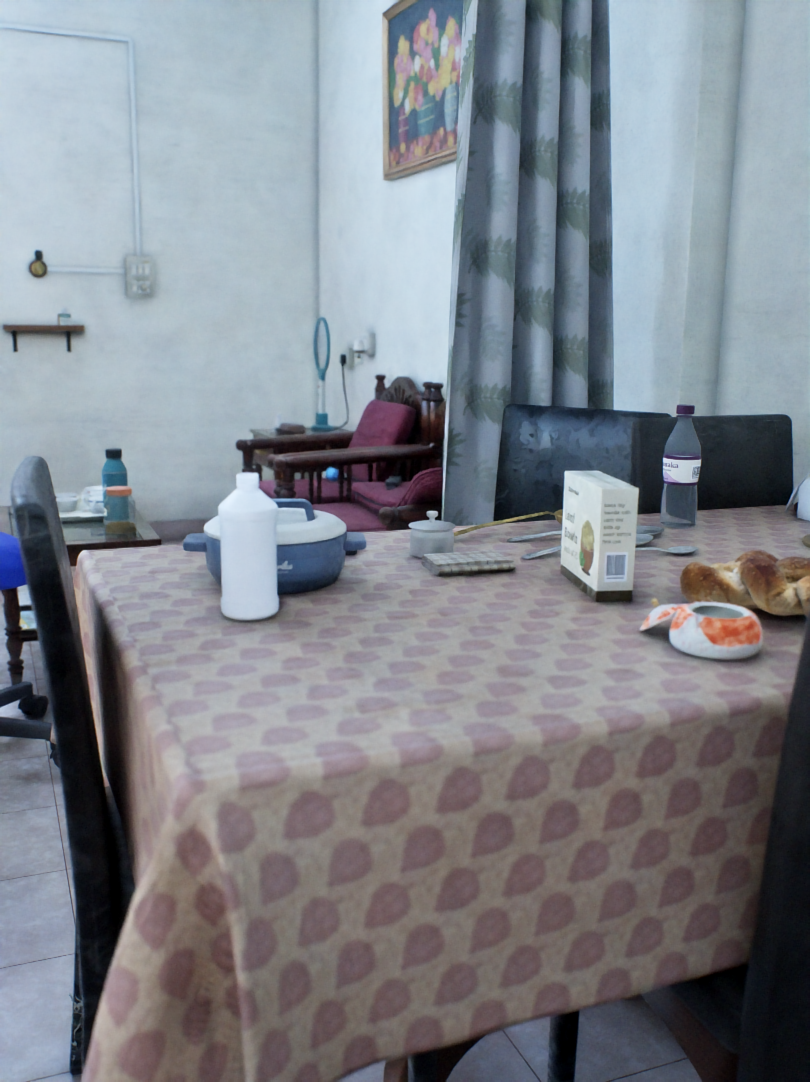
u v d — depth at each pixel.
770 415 2.157
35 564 1.037
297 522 1.433
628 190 2.583
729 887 1.041
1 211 4.723
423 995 0.924
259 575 1.240
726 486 2.111
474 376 2.487
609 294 2.506
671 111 2.407
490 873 0.927
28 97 4.674
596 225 2.511
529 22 2.373
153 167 4.926
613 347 2.522
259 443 4.292
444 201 3.848
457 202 2.358
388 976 0.903
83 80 4.744
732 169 2.383
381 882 0.884
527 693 1.021
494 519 2.377
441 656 1.131
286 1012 0.835
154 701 0.987
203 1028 0.880
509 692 1.023
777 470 2.158
